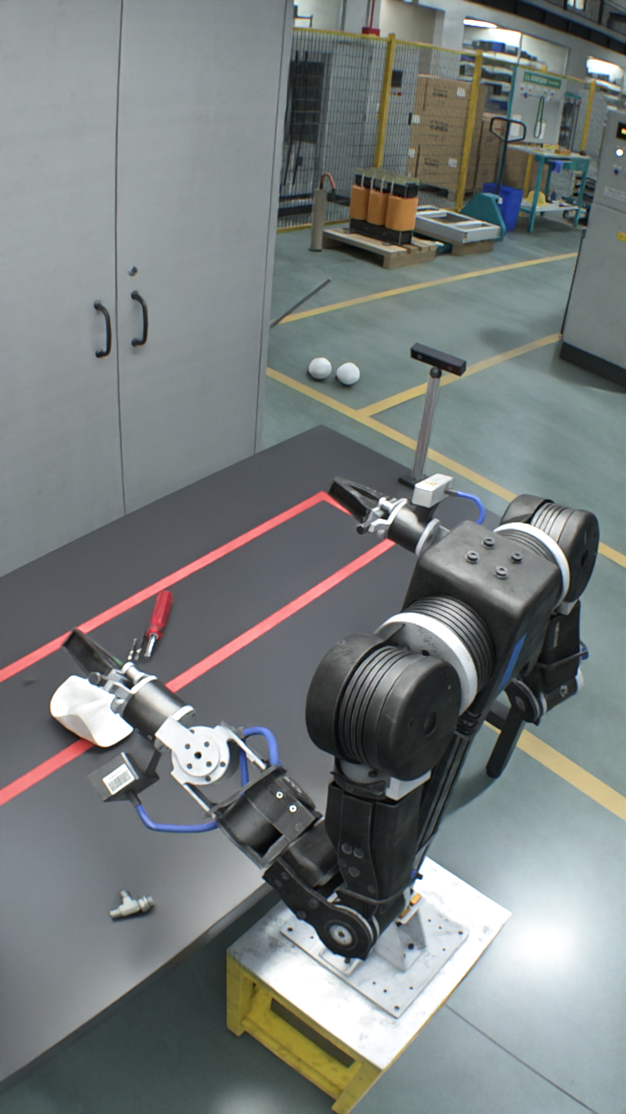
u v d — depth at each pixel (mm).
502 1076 1303
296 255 5676
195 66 1323
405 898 679
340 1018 1009
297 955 1095
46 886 909
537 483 3211
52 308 1411
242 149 1527
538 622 687
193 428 1871
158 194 1444
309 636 1337
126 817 1014
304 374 3876
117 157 1328
